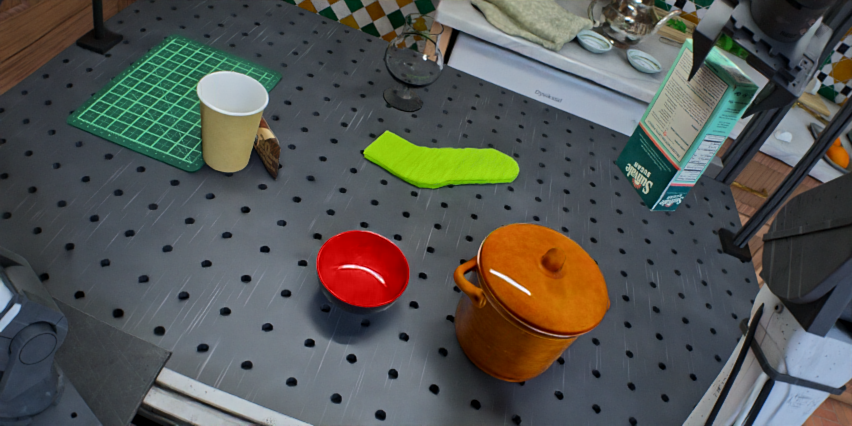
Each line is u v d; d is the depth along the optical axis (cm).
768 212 91.6
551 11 127.4
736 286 90.9
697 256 93.5
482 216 84.6
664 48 149.3
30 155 68.0
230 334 58.9
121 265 60.6
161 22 96.4
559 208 91.7
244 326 60.1
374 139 90.3
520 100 113.9
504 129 104.2
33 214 61.1
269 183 76.3
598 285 60.1
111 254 61.2
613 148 111.8
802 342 27.3
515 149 100.5
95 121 74.4
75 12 149.9
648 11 132.2
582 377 68.5
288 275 66.4
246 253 66.9
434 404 60.1
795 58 43.7
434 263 74.7
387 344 63.7
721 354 78.4
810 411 29.5
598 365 70.6
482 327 60.7
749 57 45.6
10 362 34.7
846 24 86.8
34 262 57.0
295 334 61.2
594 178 101.2
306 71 98.4
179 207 68.8
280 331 60.9
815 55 46.0
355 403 57.6
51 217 61.8
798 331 27.4
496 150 95.6
